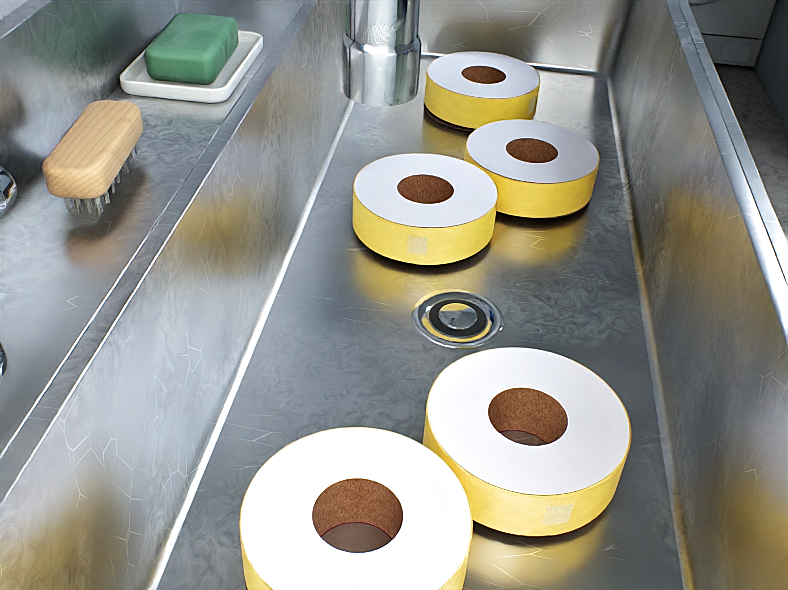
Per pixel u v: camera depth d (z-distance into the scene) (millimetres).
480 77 1042
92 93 601
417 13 257
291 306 718
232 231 610
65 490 391
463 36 1140
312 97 832
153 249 478
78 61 575
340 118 988
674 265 678
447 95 972
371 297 733
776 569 412
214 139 584
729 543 475
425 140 967
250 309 676
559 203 828
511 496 517
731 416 503
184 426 545
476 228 760
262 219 688
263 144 671
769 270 492
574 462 536
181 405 536
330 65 904
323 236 804
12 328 420
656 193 776
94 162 485
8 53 490
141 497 483
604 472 530
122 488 455
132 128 531
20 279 451
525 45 1136
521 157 901
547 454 541
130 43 654
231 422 610
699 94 685
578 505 526
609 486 537
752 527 447
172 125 597
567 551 537
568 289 757
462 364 603
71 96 571
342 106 994
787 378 434
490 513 533
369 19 252
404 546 481
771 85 2816
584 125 1018
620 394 653
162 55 627
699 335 587
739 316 516
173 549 524
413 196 830
